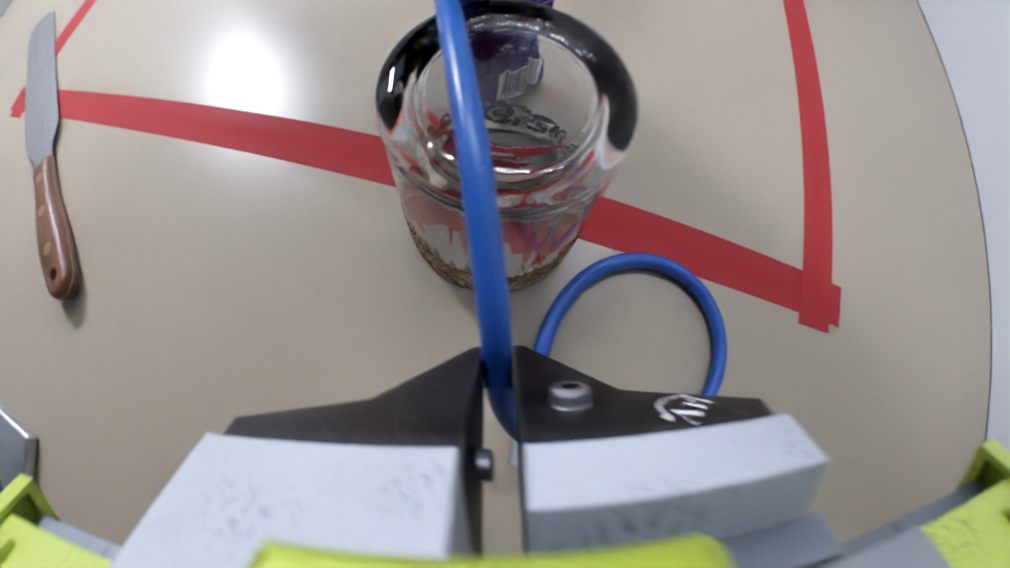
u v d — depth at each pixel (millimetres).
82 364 176
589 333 202
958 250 240
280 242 200
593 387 76
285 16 231
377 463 50
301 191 206
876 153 247
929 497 195
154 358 182
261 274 196
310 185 207
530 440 58
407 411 67
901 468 199
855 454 199
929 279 229
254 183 205
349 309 196
